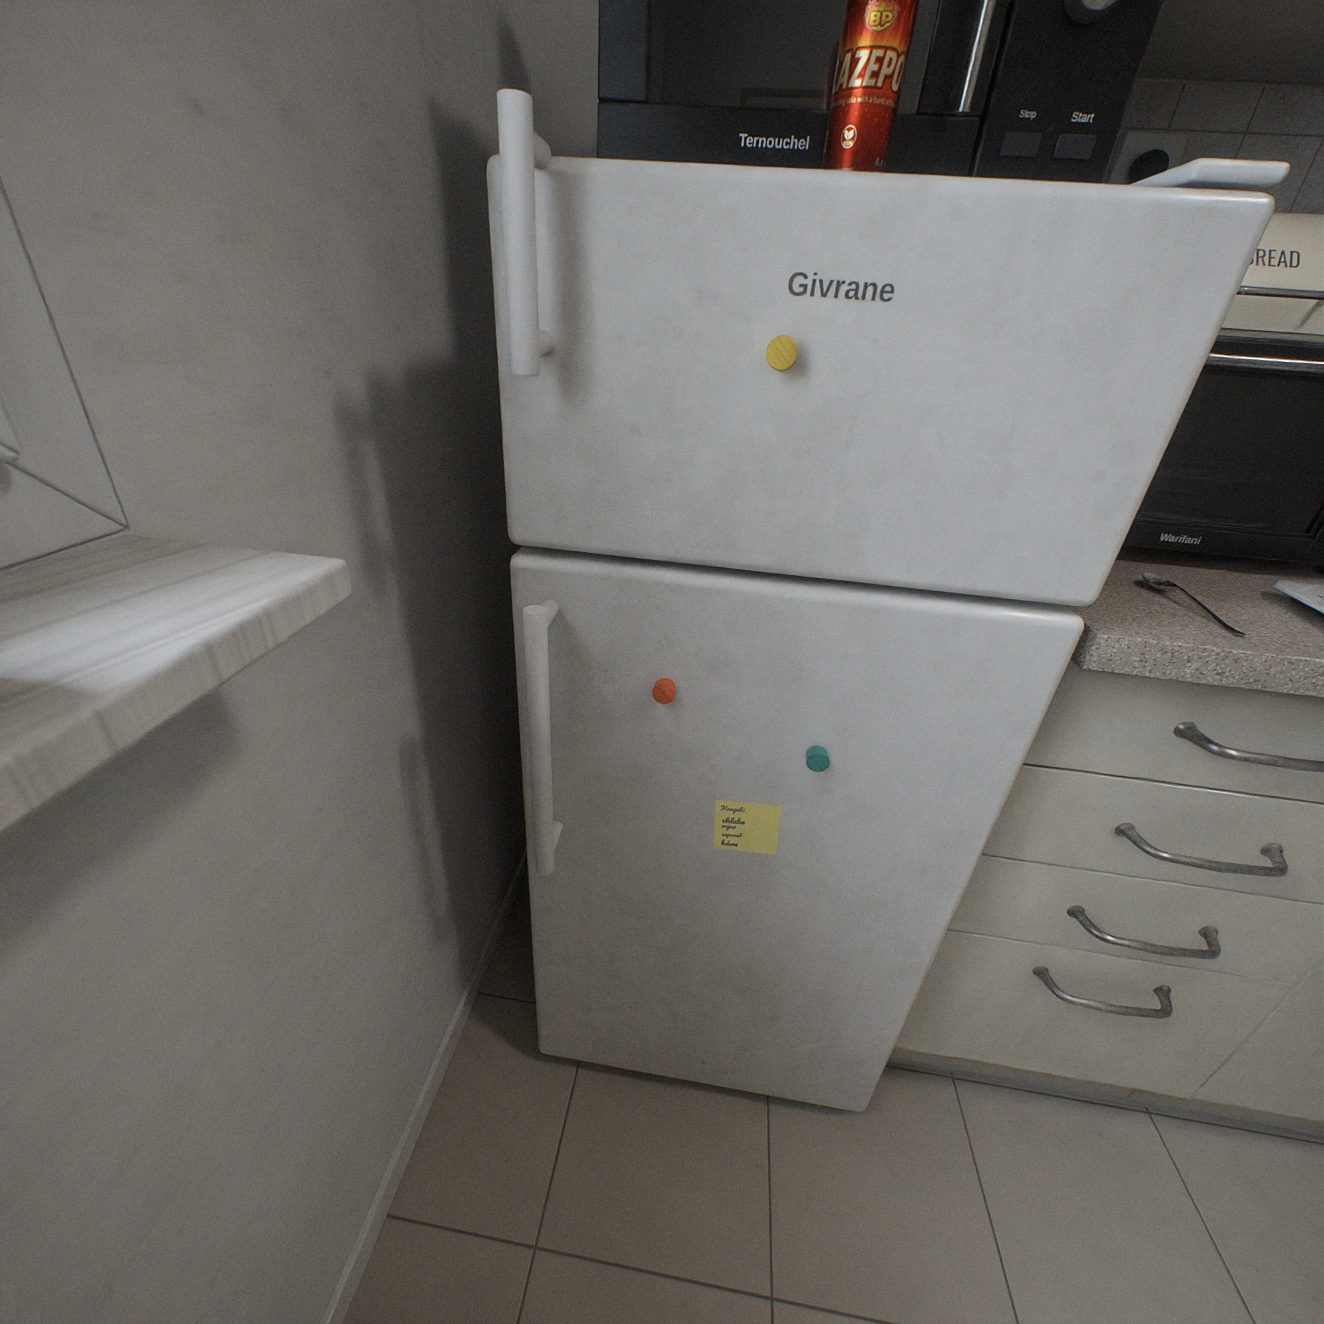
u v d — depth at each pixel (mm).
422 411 712
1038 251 423
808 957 809
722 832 722
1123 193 404
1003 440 483
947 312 447
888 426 489
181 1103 477
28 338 315
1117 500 492
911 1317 805
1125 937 785
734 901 777
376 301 600
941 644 572
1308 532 715
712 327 473
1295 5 624
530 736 619
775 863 736
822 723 632
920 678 592
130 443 374
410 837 814
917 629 568
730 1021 901
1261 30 675
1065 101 499
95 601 293
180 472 410
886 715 617
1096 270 424
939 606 558
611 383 502
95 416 352
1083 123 504
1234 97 810
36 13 301
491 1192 890
